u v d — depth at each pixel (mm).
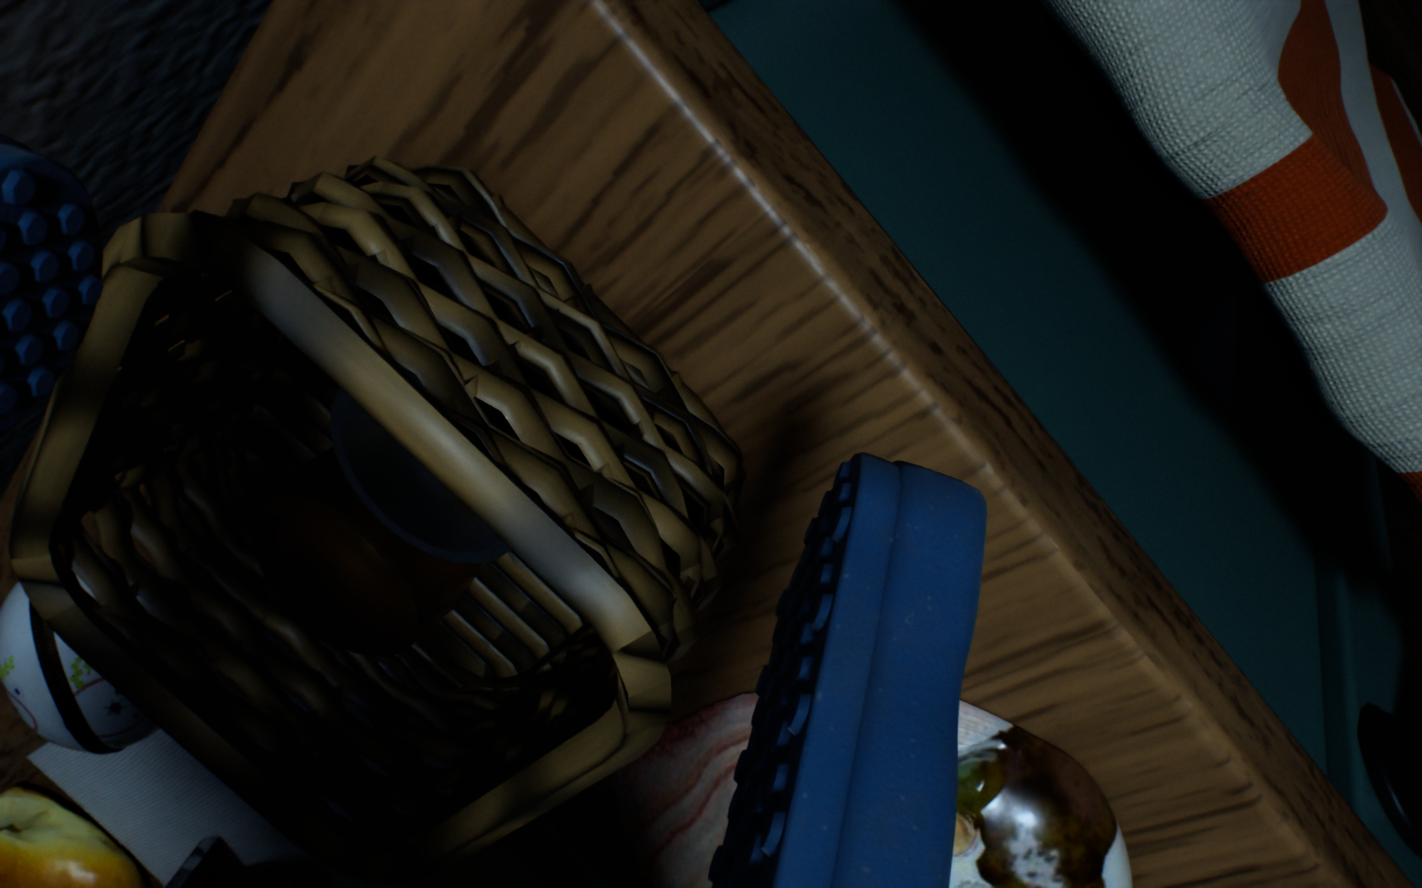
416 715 249
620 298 192
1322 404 450
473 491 145
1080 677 198
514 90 178
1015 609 195
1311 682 316
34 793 426
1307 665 320
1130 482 290
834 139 261
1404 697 344
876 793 66
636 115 172
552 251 192
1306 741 293
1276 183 223
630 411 176
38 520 199
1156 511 293
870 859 63
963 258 281
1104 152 691
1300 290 231
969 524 83
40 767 421
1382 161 286
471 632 252
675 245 182
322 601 236
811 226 175
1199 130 222
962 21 760
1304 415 452
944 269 270
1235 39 218
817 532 91
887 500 82
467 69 179
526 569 232
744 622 224
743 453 200
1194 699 194
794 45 269
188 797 380
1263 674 293
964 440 181
